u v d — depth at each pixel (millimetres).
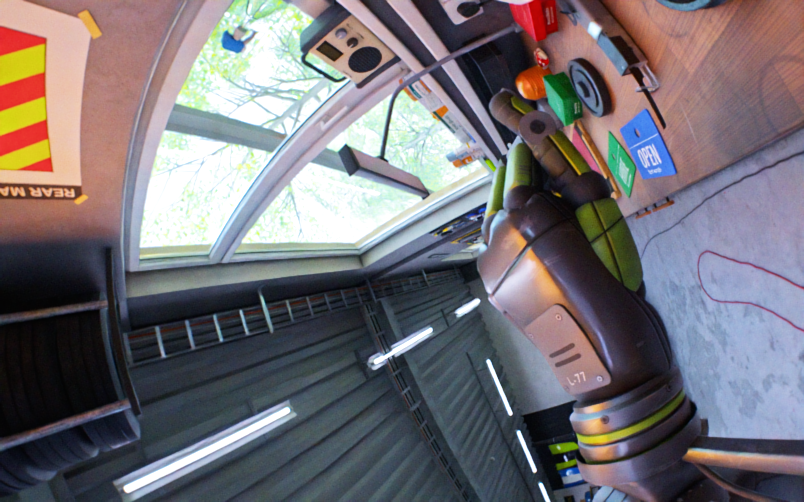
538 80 599
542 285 104
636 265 92
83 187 179
